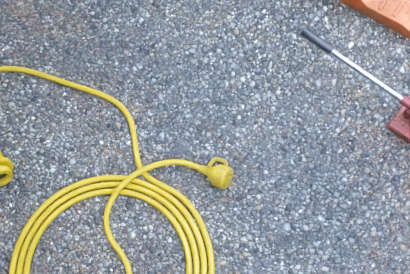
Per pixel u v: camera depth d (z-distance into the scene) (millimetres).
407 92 1540
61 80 1587
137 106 1567
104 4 1668
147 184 1486
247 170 1498
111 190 1486
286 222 1452
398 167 1480
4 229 1484
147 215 1476
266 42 1605
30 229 1470
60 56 1625
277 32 1613
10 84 1606
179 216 1457
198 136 1532
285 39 1603
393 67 1563
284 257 1426
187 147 1525
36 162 1534
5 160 1477
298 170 1491
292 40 1603
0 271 1452
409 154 1489
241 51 1601
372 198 1459
